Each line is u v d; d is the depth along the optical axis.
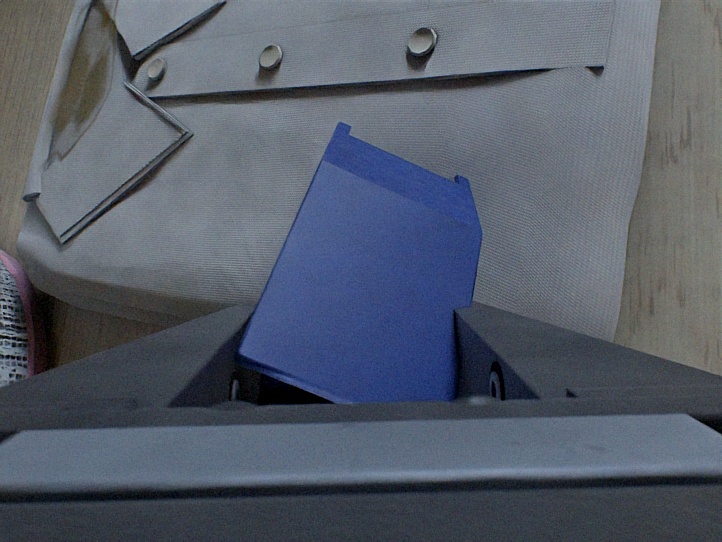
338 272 0.115
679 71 0.201
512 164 0.185
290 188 0.227
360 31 0.224
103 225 0.275
